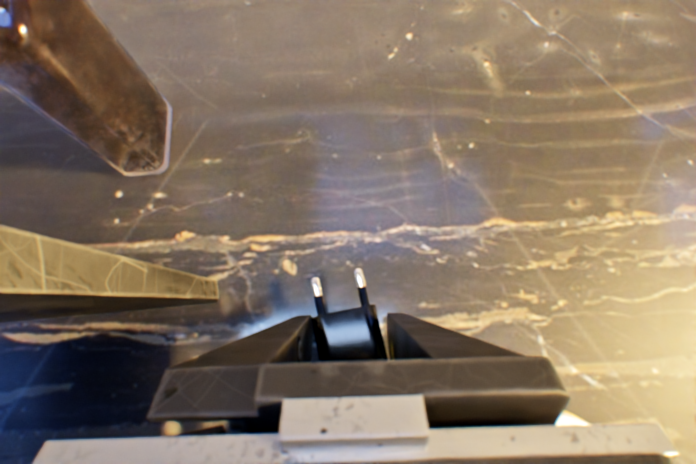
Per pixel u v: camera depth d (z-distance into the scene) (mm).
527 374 68
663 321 180
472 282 187
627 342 178
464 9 227
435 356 79
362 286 172
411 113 210
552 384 67
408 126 208
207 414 69
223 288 189
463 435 65
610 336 179
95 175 205
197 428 173
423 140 206
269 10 229
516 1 227
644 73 213
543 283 186
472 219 195
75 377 180
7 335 185
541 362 70
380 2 229
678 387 173
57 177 205
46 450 65
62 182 205
